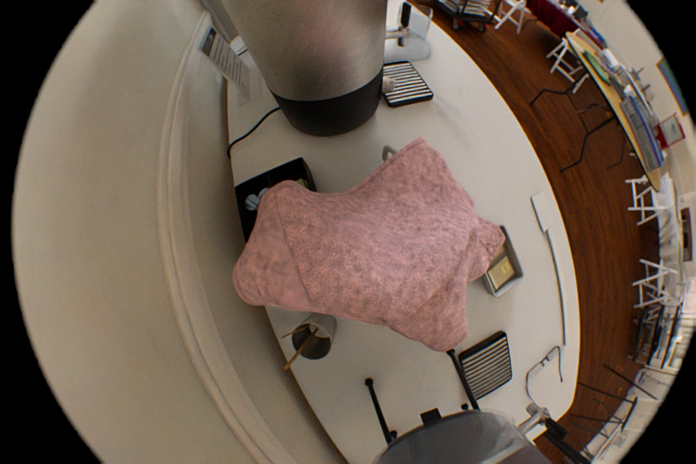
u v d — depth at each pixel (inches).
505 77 50.74
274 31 6.04
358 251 8.17
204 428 5.07
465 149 16.02
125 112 5.50
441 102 16.75
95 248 3.71
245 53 18.93
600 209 43.28
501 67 51.53
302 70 8.72
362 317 8.00
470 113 16.56
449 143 16.12
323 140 16.41
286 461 7.41
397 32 10.67
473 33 54.74
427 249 8.61
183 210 10.30
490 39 54.39
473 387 12.62
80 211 3.00
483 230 13.86
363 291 7.58
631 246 40.05
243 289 7.62
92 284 3.15
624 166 45.49
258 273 7.35
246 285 7.52
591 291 39.66
